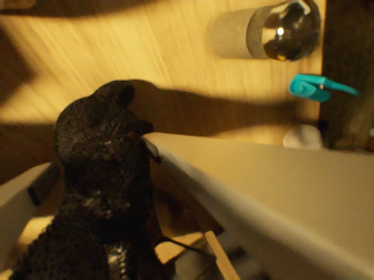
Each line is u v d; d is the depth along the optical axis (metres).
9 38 0.120
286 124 0.262
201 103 0.194
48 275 0.057
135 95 0.165
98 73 0.147
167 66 0.166
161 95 0.174
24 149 0.148
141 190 0.080
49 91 0.139
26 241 0.180
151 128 0.172
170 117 0.187
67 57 0.135
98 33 0.137
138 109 0.171
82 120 0.111
